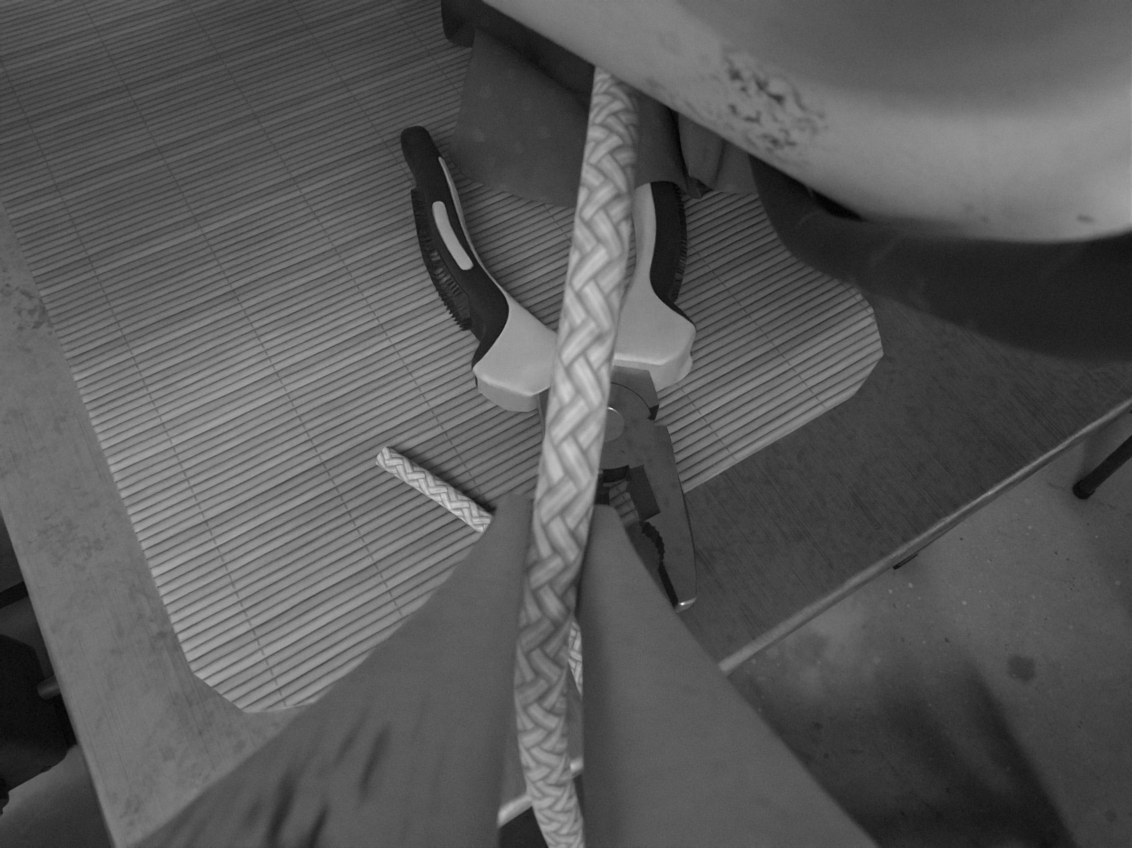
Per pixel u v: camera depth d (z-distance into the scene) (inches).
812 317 11.62
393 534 9.91
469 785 1.97
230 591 9.51
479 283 10.58
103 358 10.82
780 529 10.32
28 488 10.14
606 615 2.96
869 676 44.42
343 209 12.13
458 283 10.61
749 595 9.92
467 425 10.61
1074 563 47.86
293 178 12.35
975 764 42.65
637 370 10.33
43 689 25.10
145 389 10.65
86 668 9.22
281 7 14.04
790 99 2.98
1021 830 41.34
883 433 11.01
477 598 2.85
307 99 13.10
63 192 12.04
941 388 11.36
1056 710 44.06
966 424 11.12
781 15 2.03
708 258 12.01
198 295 11.33
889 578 46.96
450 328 11.27
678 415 10.81
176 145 12.54
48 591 9.59
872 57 2.18
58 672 9.21
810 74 2.70
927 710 43.76
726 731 2.30
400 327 11.24
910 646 45.25
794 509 10.45
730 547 10.19
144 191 12.11
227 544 9.76
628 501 10.23
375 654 2.43
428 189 11.34
